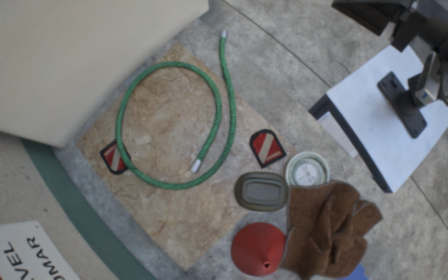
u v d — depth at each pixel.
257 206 0.362
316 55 1.481
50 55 0.326
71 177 0.533
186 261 0.503
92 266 0.354
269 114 0.556
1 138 0.358
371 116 0.577
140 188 0.529
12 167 0.341
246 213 0.520
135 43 0.491
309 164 0.529
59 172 0.502
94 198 0.526
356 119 0.575
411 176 1.356
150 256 0.506
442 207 1.316
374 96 0.585
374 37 1.515
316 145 0.545
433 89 0.268
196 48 0.583
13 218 0.264
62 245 0.328
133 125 0.551
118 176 0.533
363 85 0.590
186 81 0.567
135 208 0.522
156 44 0.554
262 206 0.362
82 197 0.518
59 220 0.372
